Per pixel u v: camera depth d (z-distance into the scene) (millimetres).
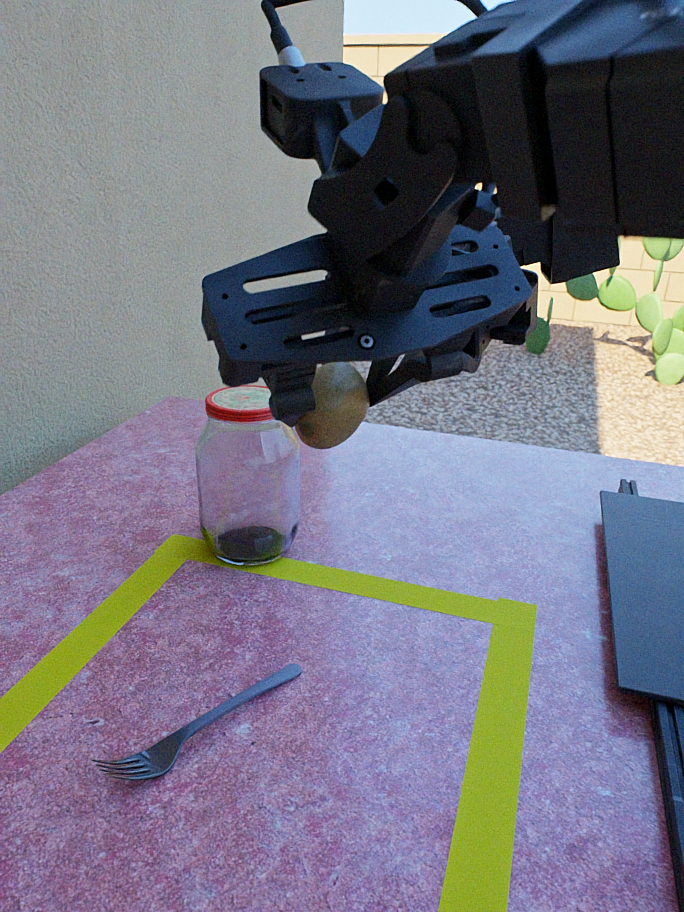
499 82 166
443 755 524
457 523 855
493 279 322
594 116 145
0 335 990
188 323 1488
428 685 593
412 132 204
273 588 716
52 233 1058
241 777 500
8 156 955
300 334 288
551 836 465
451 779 504
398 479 965
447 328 305
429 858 447
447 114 192
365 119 246
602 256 544
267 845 452
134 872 432
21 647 620
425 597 710
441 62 189
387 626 665
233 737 534
